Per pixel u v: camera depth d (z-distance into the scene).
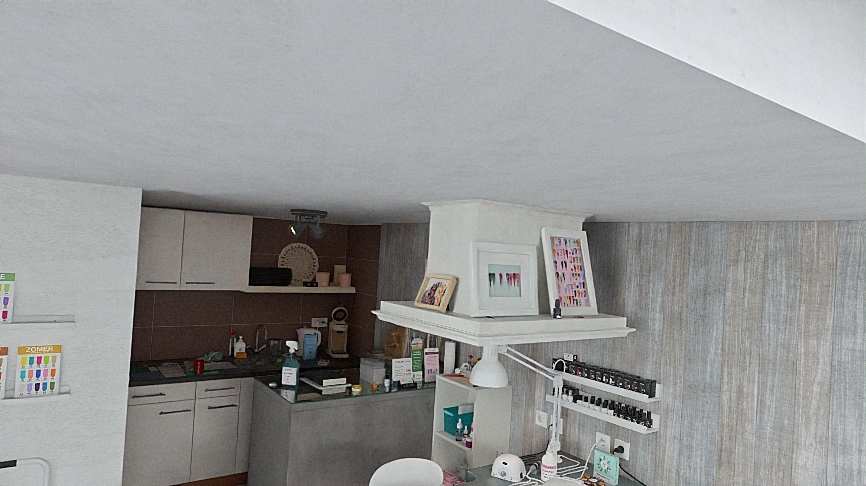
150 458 3.778
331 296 5.185
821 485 2.052
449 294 2.139
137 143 1.259
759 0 0.635
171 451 3.854
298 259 4.952
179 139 1.172
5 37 0.597
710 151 0.967
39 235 2.323
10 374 2.276
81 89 0.801
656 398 2.568
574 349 3.009
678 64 0.556
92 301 2.438
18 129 1.169
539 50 0.541
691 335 2.486
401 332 3.693
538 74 0.613
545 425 3.131
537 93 0.685
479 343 1.893
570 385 3.016
